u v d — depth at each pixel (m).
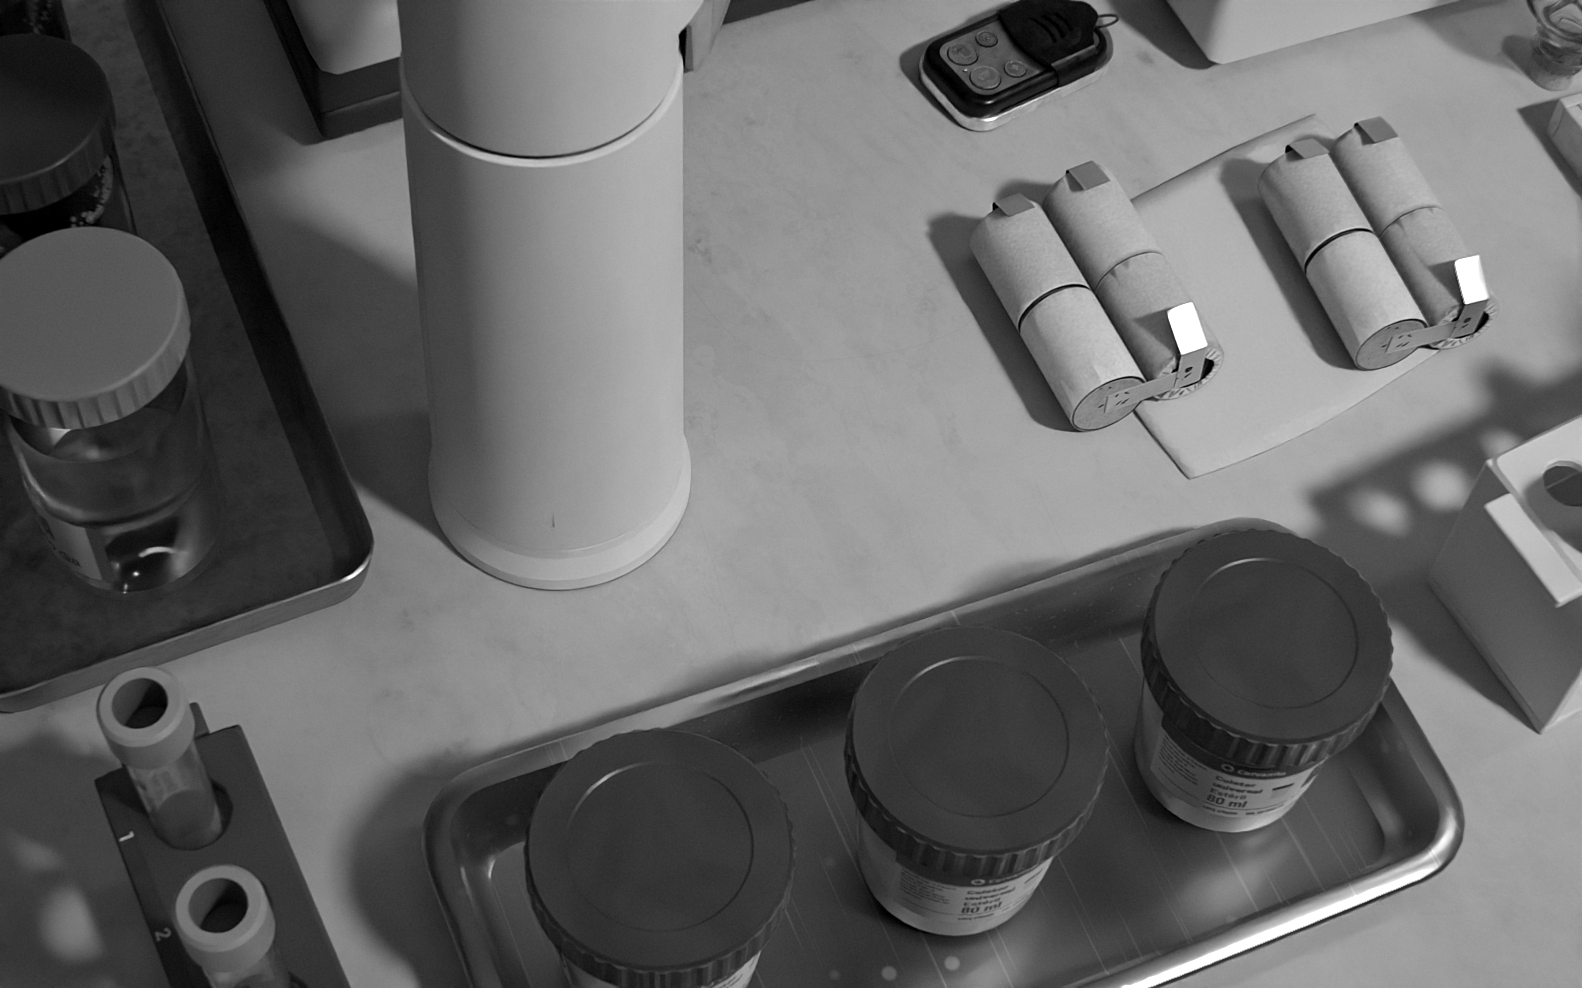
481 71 0.471
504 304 0.528
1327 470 0.654
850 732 0.530
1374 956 0.574
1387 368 0.672
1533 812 0.598
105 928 0.561
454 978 0.560
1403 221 0.675
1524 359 0.679
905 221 0.694
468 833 0.569
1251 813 0.574
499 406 0.560
